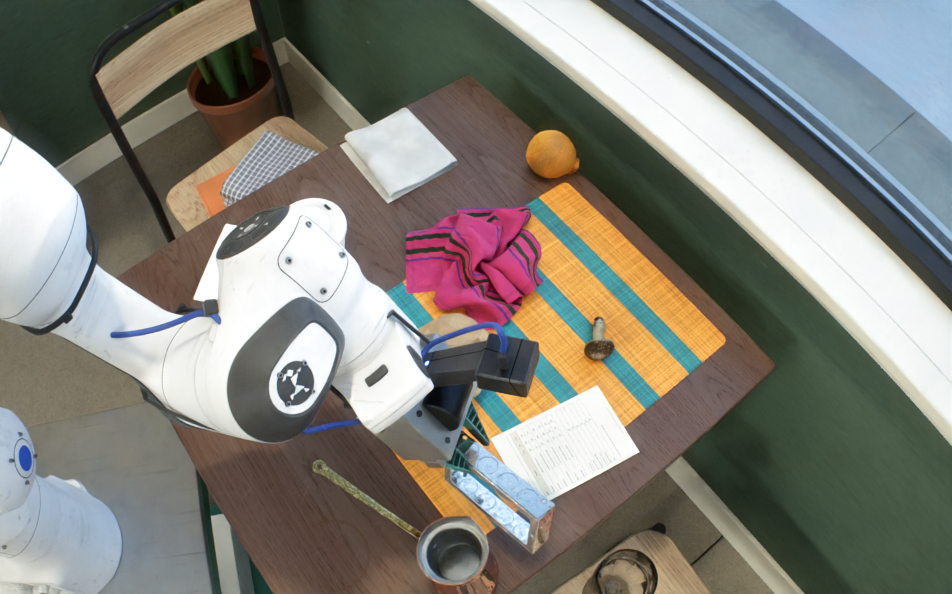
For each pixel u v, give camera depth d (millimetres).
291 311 524
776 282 973
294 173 1074
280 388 509
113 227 1941
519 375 575
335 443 867
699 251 1090
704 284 1126
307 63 2123
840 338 914
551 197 1050
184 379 535
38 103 1736
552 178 1070
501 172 1075
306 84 2215
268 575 785
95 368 1719
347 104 2029
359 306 582
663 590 1048
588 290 973
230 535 1213
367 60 1749
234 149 1477
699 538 1532
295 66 2233
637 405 893
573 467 852
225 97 1871
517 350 589
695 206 1037
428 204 1044
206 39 1295
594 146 1169
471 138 1108
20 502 550
